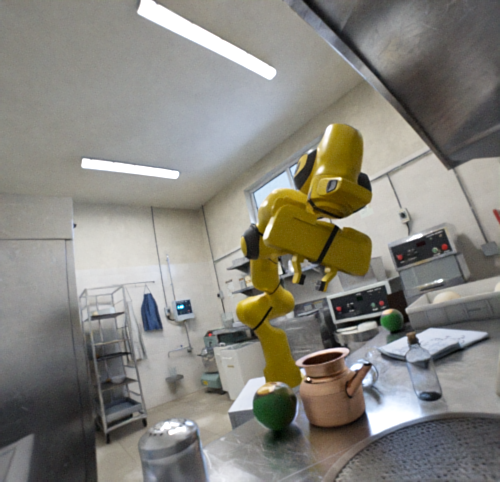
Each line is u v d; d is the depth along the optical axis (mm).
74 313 1112
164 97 2322
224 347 3177
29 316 989
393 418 332
